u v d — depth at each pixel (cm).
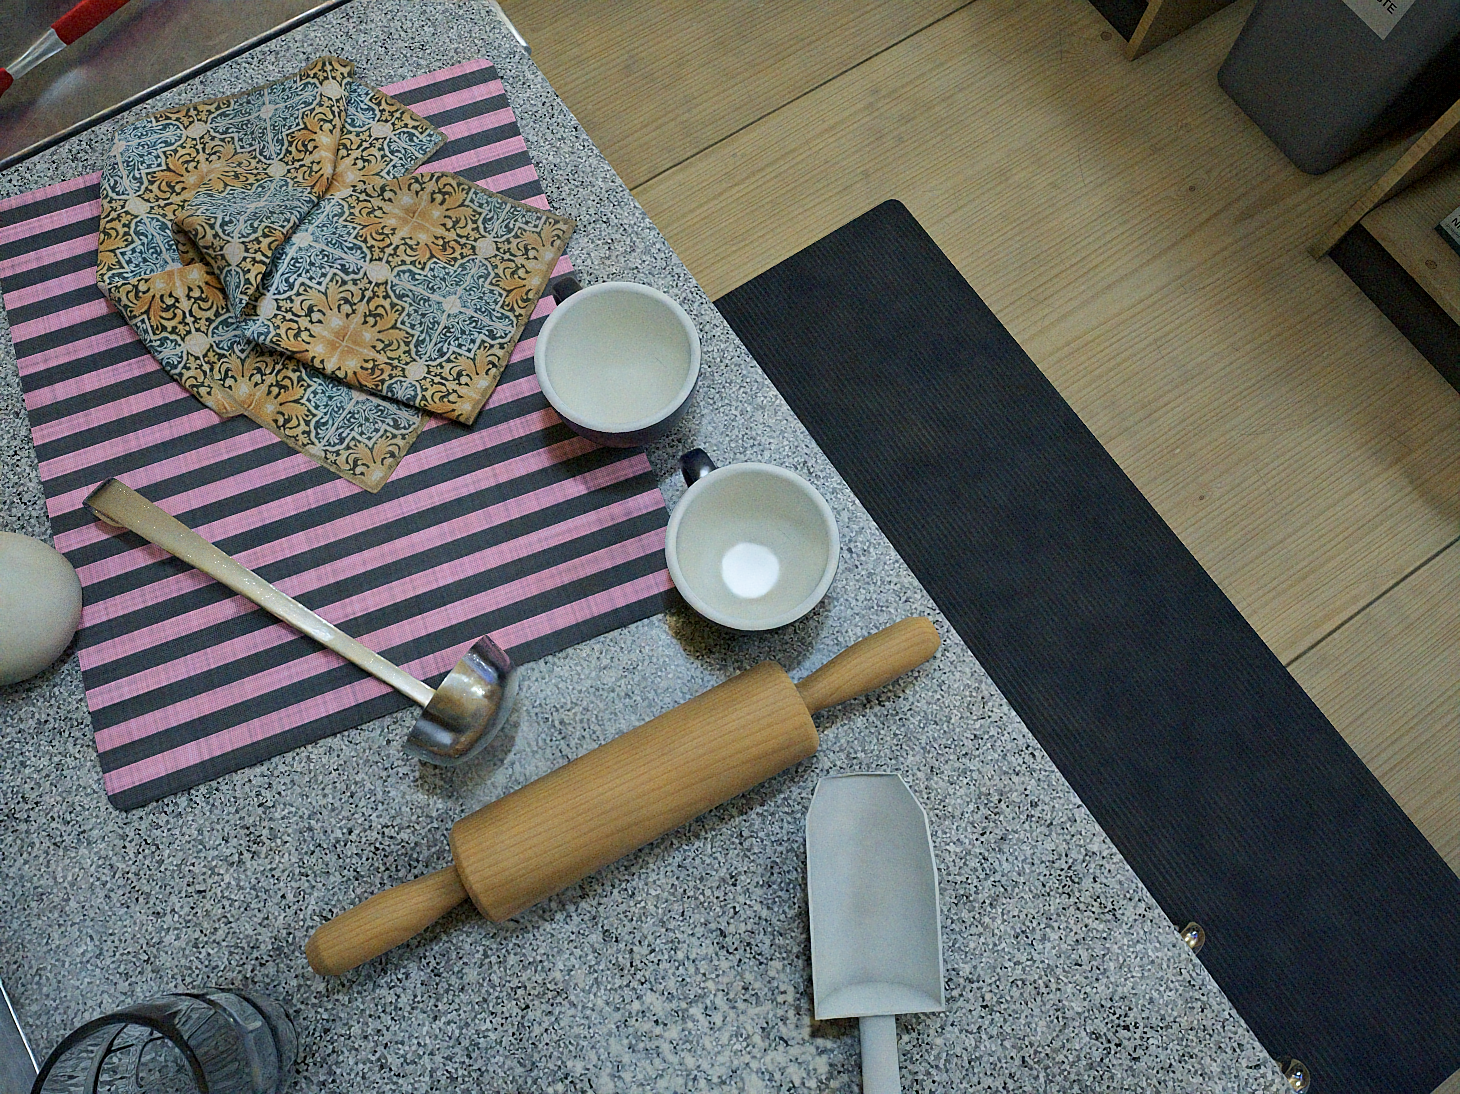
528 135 68.3
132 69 69.4
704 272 167.5
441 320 63.1
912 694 57.9
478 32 70.7
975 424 160.0
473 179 67.0
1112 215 171.8
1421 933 139.3
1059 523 155.5
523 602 58.9
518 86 69.5
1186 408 161.7
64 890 54.2
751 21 182.3
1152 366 163.8
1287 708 147.9
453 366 62.4
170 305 61.4
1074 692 148.1
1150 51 181.7
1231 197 173.2
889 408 160.6
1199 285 168.2
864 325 164.8
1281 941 138.7
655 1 183.3
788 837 55.6
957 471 157.7
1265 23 164.4
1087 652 149.8
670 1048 52.5
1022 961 53.9
